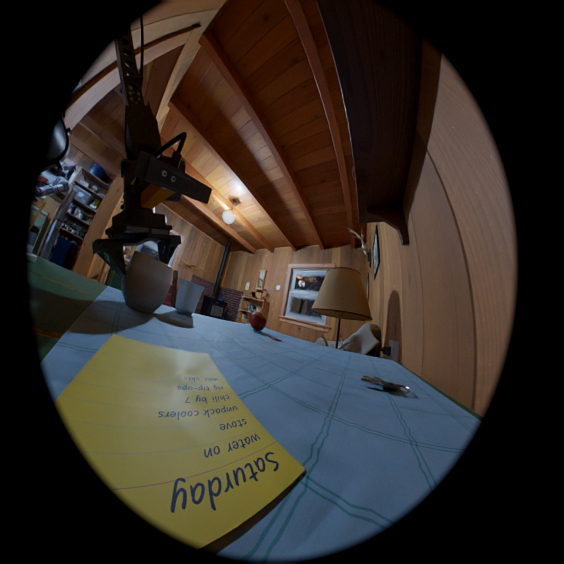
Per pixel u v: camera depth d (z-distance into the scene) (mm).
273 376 140
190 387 75
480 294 82
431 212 199
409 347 290
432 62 81
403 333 354
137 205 174
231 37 658
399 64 122
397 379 167
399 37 90
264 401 90
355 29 109
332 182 1817
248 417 67
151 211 198
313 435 61
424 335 218
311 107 1089
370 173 342
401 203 377
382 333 689
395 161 279
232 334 297
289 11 480
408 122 193
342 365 240
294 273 3714
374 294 1213
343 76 179
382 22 85
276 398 98
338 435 62
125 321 117
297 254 3708
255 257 4625
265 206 2590
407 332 321
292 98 1058
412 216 302
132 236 189
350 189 1811
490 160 53
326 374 178
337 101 969
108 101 1655
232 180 2251
